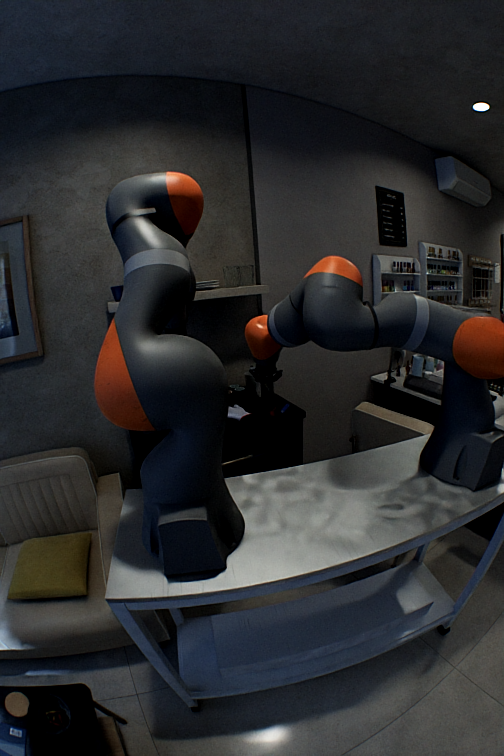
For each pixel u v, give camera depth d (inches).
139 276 21.10
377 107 55.90
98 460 56.97
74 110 38.30
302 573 20.90
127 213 22.28
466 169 74.25
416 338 25.40
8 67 24.45
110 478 55.45
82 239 46.54
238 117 51.18
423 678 28.95
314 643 31.99
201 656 33.77
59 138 39.09
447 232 86.09
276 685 29.01
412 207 76.51
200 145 50.16
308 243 65.09
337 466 34.35
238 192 55.86
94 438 55.72
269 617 37.13
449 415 28.62
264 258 61.72
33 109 34.68
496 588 40.57
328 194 64.16
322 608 37.59
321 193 63.36
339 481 31.66
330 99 54.91
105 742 18.33
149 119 44.71
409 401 91.44
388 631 34.00
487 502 23.94
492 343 22.34
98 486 53.01
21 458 47.24
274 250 62.19
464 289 96.93
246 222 58.19
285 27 29.99
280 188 59.15
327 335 25.47
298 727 25.66
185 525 19.93
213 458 22.30
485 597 39.77
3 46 18.87
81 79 36.31
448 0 14.67
